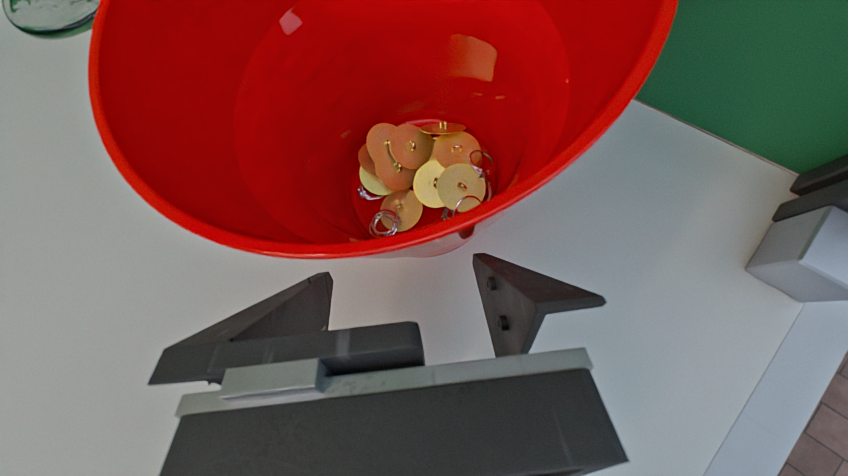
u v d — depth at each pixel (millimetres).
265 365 75
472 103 223
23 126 339
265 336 103
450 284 228
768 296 196
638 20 84
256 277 253
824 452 845
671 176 222
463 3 166
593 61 110
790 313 192
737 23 165
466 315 221
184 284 262
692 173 220
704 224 211
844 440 844
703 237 210
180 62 129
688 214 214
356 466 63
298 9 166
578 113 110
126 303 266
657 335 200
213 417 72
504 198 68
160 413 239
